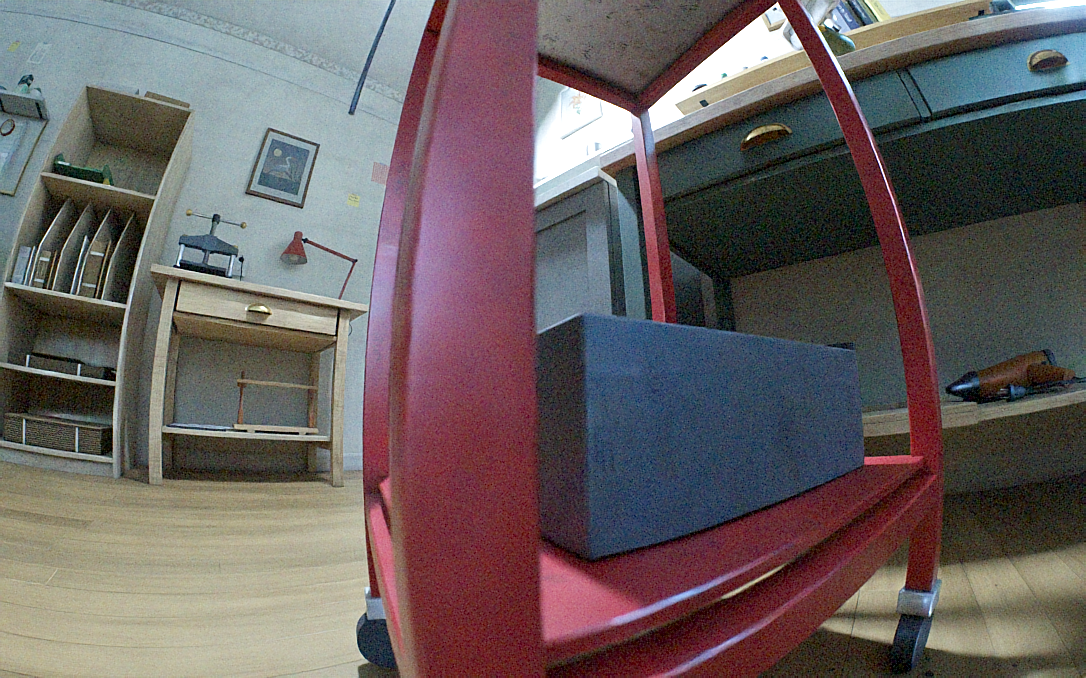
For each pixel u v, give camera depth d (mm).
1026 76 284
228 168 1558
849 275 976
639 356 170
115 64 959
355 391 1998
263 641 304
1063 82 231
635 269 790
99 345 1018
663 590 111
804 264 1072
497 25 96
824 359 259
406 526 64
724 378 196
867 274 939
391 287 403
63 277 743
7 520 217
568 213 1000
